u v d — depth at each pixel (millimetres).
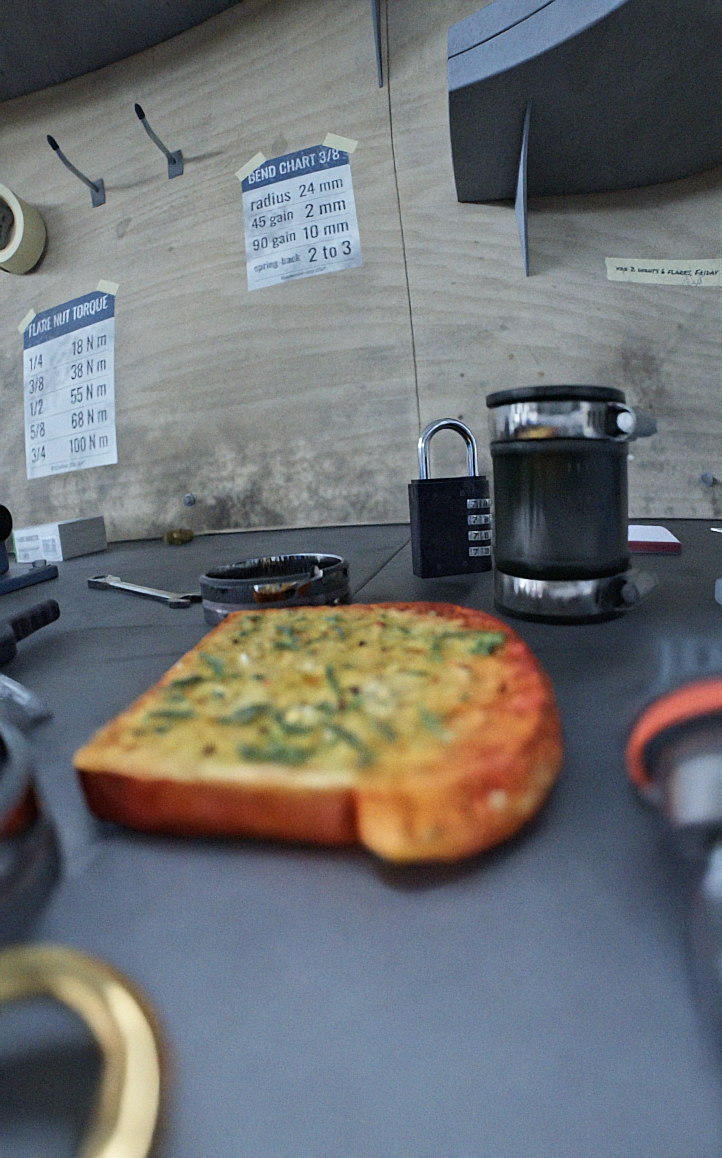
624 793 87
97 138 549
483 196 462
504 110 331
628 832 76
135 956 56
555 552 186
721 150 394
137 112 468
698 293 443
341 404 576
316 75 471
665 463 505
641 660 149
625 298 467
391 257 517
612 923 57
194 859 79
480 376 533
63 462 686
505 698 107
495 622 157
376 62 455
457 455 561
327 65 467
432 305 523
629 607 184
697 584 235
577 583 183
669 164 399
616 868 68
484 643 139
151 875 74
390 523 600
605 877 66
